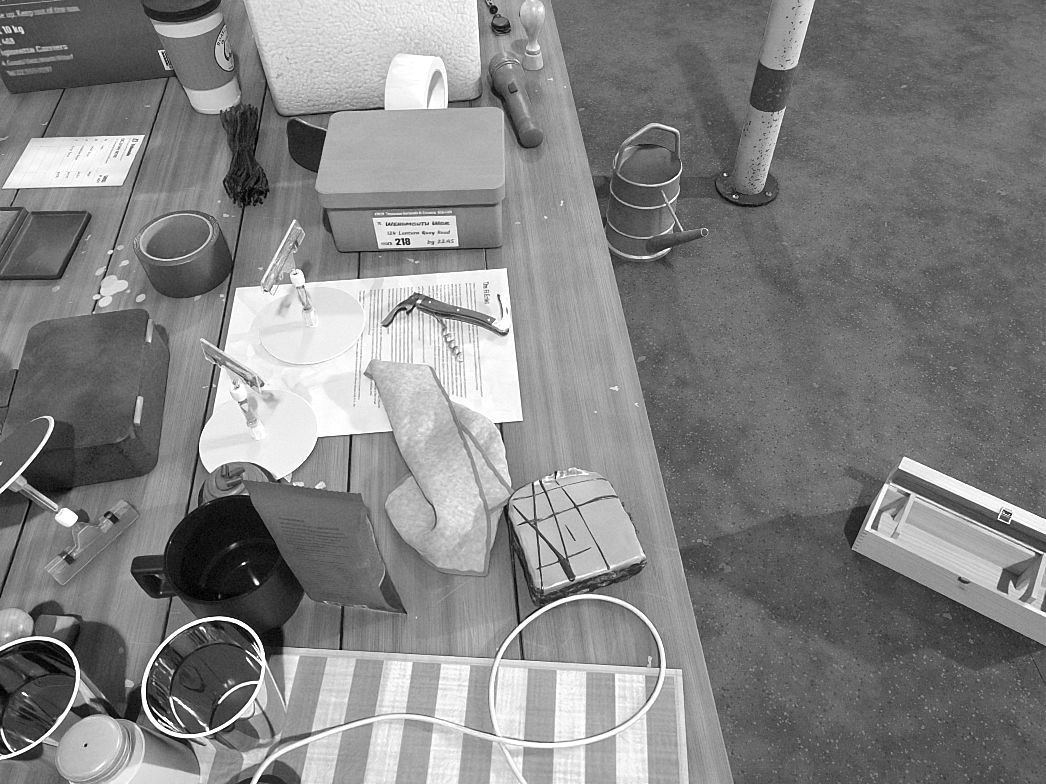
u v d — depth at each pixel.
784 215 2.120
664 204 1.901
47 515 0.710
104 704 0.564
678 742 0.580
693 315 1.906
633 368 0.800
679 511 1.583
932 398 1.742
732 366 1.807
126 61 1.117
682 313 1.910
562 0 2.852
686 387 1.773
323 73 1.035
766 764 1.297
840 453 1.659
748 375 1.791
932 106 2.409
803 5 1.758
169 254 0.910
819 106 2.422
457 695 0.604
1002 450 1.656
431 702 0.601
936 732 1.323
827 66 2.555
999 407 1.724
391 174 0.854
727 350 1.837
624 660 0.621
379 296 0.867
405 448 0.738
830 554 1.521
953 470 1.629
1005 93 2.443
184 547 0.611
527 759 0.575
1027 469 1.627
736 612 1.454
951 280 1.960
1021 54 2.574
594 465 0.731
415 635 0.637
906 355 1.817
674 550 0.678
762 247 2.046
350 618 0.646
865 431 1.692
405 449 0.737
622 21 2.754
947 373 1.783
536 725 0.589
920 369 1.792
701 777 0.569
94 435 0.688
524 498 0.675
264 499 0.506
